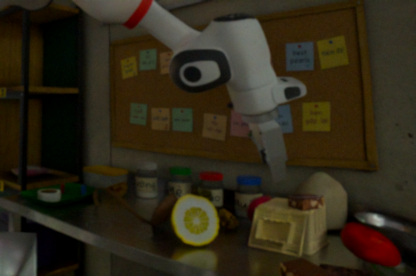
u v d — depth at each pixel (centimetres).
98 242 84.0
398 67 78.9
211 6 119.8
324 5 91.9
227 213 87.5
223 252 71.1
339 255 64.7
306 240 65.6
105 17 73.5
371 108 80.8
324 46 91.6
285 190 96.6
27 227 143.3
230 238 79.1
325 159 88.0
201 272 63.8
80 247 151.1
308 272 53.3
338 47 88.7
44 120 178.3
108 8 71.6
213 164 114.3
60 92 152.9
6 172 161.5
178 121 123.7
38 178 148.9
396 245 69.4
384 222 76.7
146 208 106.5
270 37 103.4
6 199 115.6
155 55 133.3
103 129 151.5
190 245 76.4
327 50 90.9
